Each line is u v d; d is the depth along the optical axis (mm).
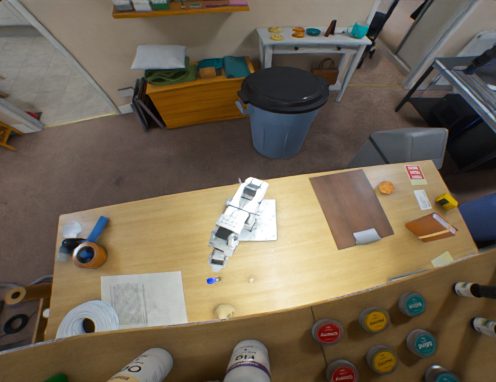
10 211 1560
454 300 299
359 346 272
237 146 1886
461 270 319
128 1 1035
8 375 239
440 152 1068
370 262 690
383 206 771
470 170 1658
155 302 612
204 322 286
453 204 732
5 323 1236
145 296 616
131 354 254
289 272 671
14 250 1435
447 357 267
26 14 1117
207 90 1590
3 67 2306
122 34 1293
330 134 1988
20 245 1452
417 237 729
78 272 628
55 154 1808
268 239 694
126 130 1937
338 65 1886
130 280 632
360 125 2061
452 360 265
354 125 2055
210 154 1845
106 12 1169
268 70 1280
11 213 1553
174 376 246
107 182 1707
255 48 1639
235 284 649
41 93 2150
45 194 1637
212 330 275
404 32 2312
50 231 1510
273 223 715
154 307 605
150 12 1068
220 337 272
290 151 1753
